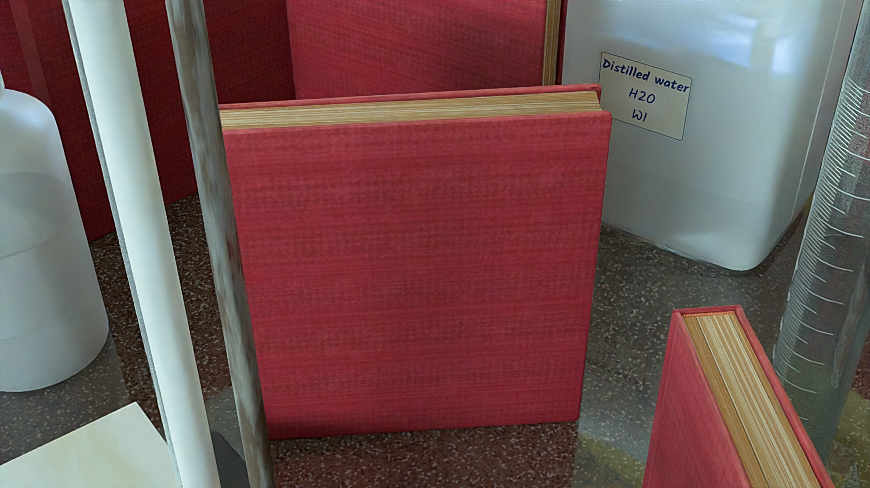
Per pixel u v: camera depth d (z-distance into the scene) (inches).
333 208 20.29
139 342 26.75
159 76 29.09
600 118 19.51
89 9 9.85
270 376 22.88
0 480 21.86
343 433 24.14
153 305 12.07
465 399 23.77
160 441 22.65
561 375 23.53
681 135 27.07
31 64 26.99
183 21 13.39
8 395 25.34
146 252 11.61
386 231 20.72
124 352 26.47
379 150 19.57
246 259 20.88
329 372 22.94
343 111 19.81
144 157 10.99
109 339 26.85
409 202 20.34
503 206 20.57
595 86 20.27
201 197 15.15
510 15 24.19
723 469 13.40
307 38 28.14
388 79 27.32
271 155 19.46
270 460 18.73
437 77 26.37
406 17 25.90
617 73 27.24
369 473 23.38
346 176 19.87
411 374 23.16
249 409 17.72
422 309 22.03
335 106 19.93
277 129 19.15
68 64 27.00
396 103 20.02
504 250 21.24
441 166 19.89
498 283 21.76
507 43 24.65
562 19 24.71
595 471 23.36
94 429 22.94
